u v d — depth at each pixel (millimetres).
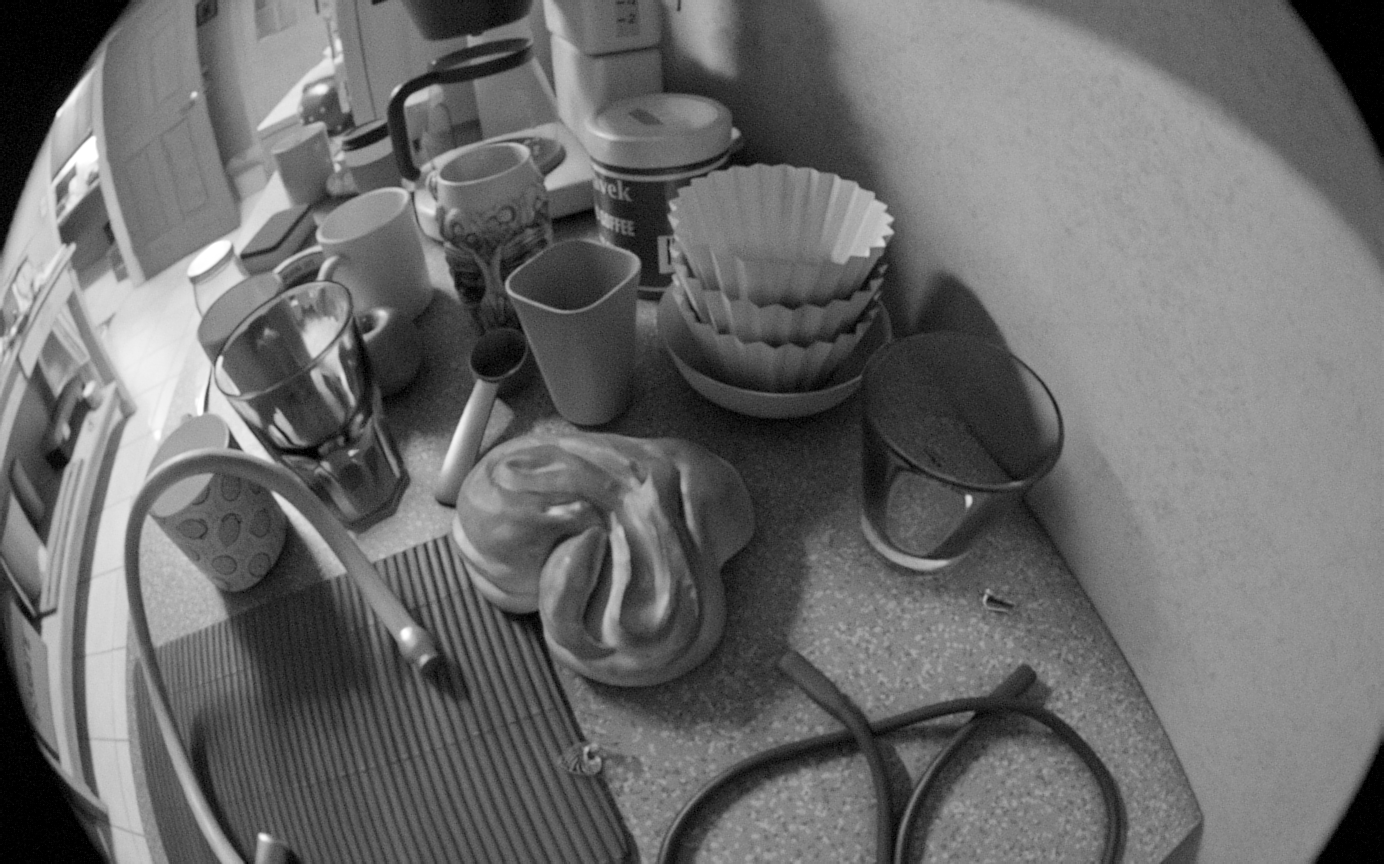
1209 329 198
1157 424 244
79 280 2888
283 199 690
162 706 223
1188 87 157
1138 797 231
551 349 345
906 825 236
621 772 263
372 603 287
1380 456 109
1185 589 240
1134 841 214
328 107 798
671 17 673
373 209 453
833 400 366
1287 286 148
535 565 292
